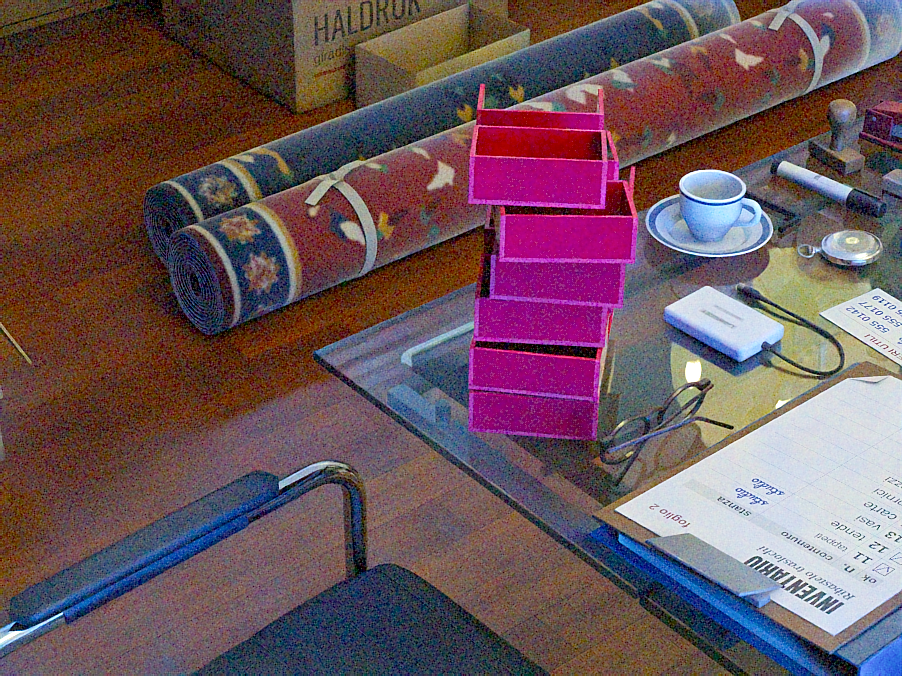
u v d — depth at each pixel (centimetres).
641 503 144.2
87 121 363.5
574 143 151.6
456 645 175.3
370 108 334.0
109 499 267.8
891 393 155.9
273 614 248.2
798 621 131.0
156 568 166.2
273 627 177.7
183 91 374.5
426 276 317.9
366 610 178.9
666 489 145.7
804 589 133.9
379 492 269.7
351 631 176.8
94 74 380.5
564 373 151.7
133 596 250.9
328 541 260.6
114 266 319.7
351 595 180.6
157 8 406.4
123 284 315.0
